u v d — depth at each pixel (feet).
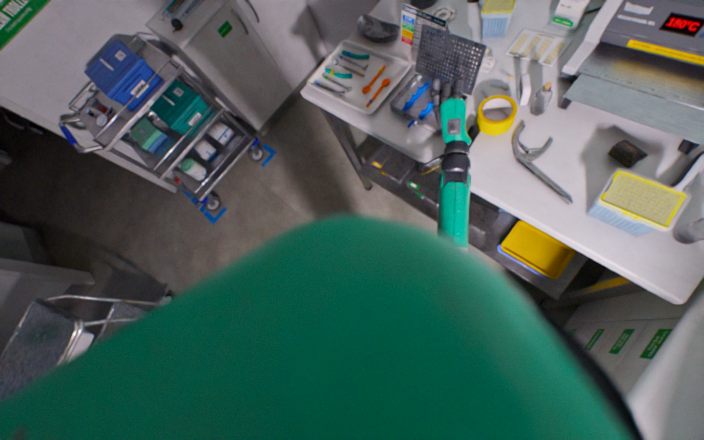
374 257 0.278
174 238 7.531
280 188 7.032
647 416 1.831
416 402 0.228
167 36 5.275
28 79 5.013
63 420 0.323
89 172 9.688
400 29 3.589
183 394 0.290
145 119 6.162
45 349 4.107
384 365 0.244
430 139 2.952
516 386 0.213
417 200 4.955
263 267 0.312
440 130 2.859
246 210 7.121
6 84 4.869
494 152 2.704
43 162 10.805
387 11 3.765
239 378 0.278
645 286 2.096
